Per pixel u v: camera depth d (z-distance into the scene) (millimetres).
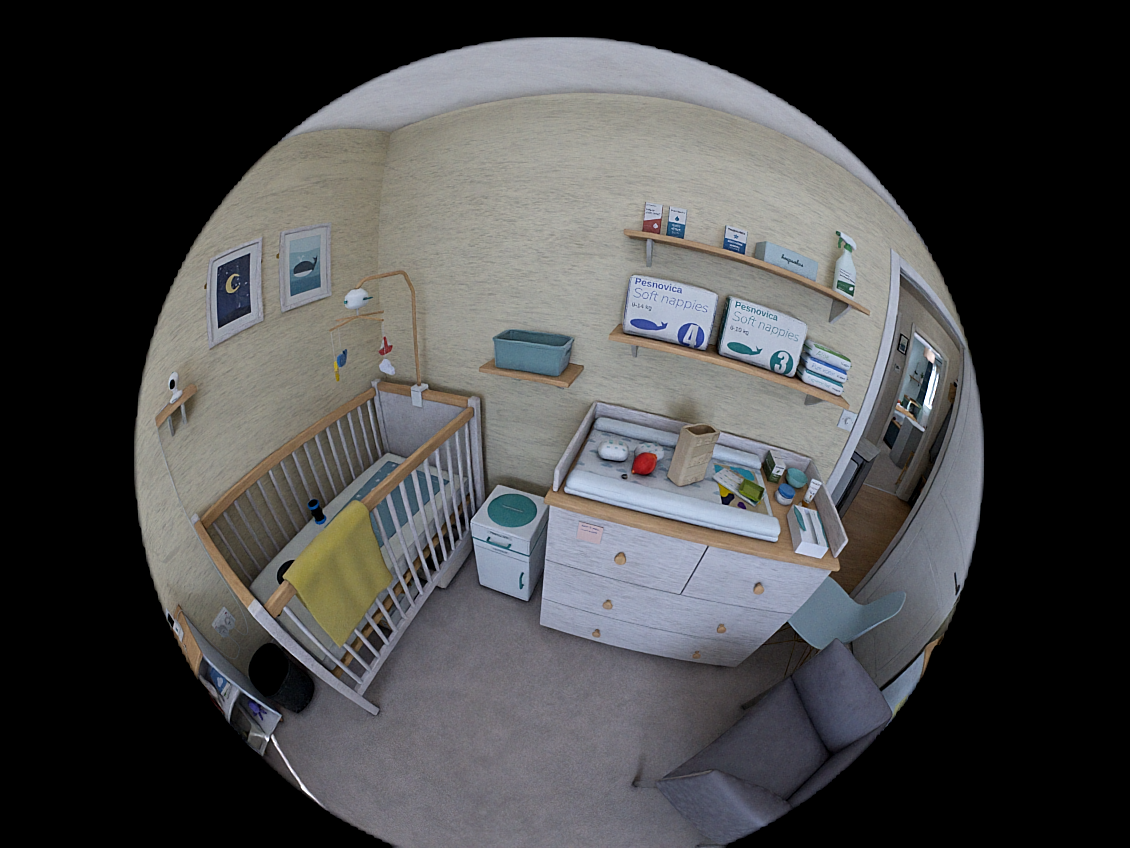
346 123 568
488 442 1741
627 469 1128
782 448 1259
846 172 466
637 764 962
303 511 1270
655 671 1369
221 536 789
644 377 1316
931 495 946
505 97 736
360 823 372
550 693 1265
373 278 1018
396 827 481
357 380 1519
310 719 859
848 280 714
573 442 1127
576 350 1344
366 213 1125
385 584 1044
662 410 1364
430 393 1515
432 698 1165
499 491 1631
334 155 715
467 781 846
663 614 1172
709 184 821
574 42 226
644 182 896
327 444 1418
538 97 737
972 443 495
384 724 992
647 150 811
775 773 507
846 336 914
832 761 377
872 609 932
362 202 1062
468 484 1672
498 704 1194
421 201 1134
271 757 448
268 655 915
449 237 1212
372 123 701
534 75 531
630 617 1240
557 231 1097
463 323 1424
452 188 1075
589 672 1365
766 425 1237
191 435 633
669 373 1273
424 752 927
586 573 1164
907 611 867
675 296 958
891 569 1197
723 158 732
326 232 964
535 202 1048
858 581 1727
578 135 836
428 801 705
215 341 645
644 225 900
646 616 1208
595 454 1186
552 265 1180
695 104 595
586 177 942
